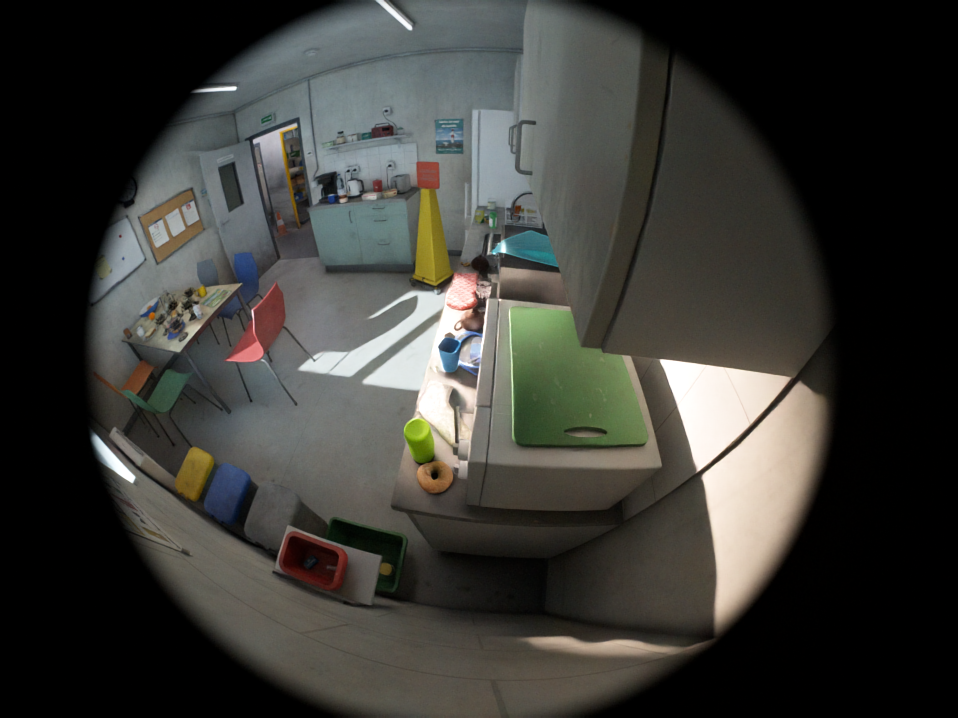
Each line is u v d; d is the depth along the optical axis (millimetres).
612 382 540
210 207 2319
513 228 1181
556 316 690
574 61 161
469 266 1450
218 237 2626
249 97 1723
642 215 134
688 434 414
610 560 595
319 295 2949
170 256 1916
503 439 471
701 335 182
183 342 1320
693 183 108
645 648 220
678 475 417
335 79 1904
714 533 275
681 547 344
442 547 1082
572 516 604
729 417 308
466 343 1036
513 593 1100
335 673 136
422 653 272
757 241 114
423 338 2415
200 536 471
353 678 137
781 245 107
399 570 1023
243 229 2839
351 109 2217
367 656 209
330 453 1657
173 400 1314
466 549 1044
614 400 508
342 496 1463
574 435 471
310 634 220
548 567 1116
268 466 1544
